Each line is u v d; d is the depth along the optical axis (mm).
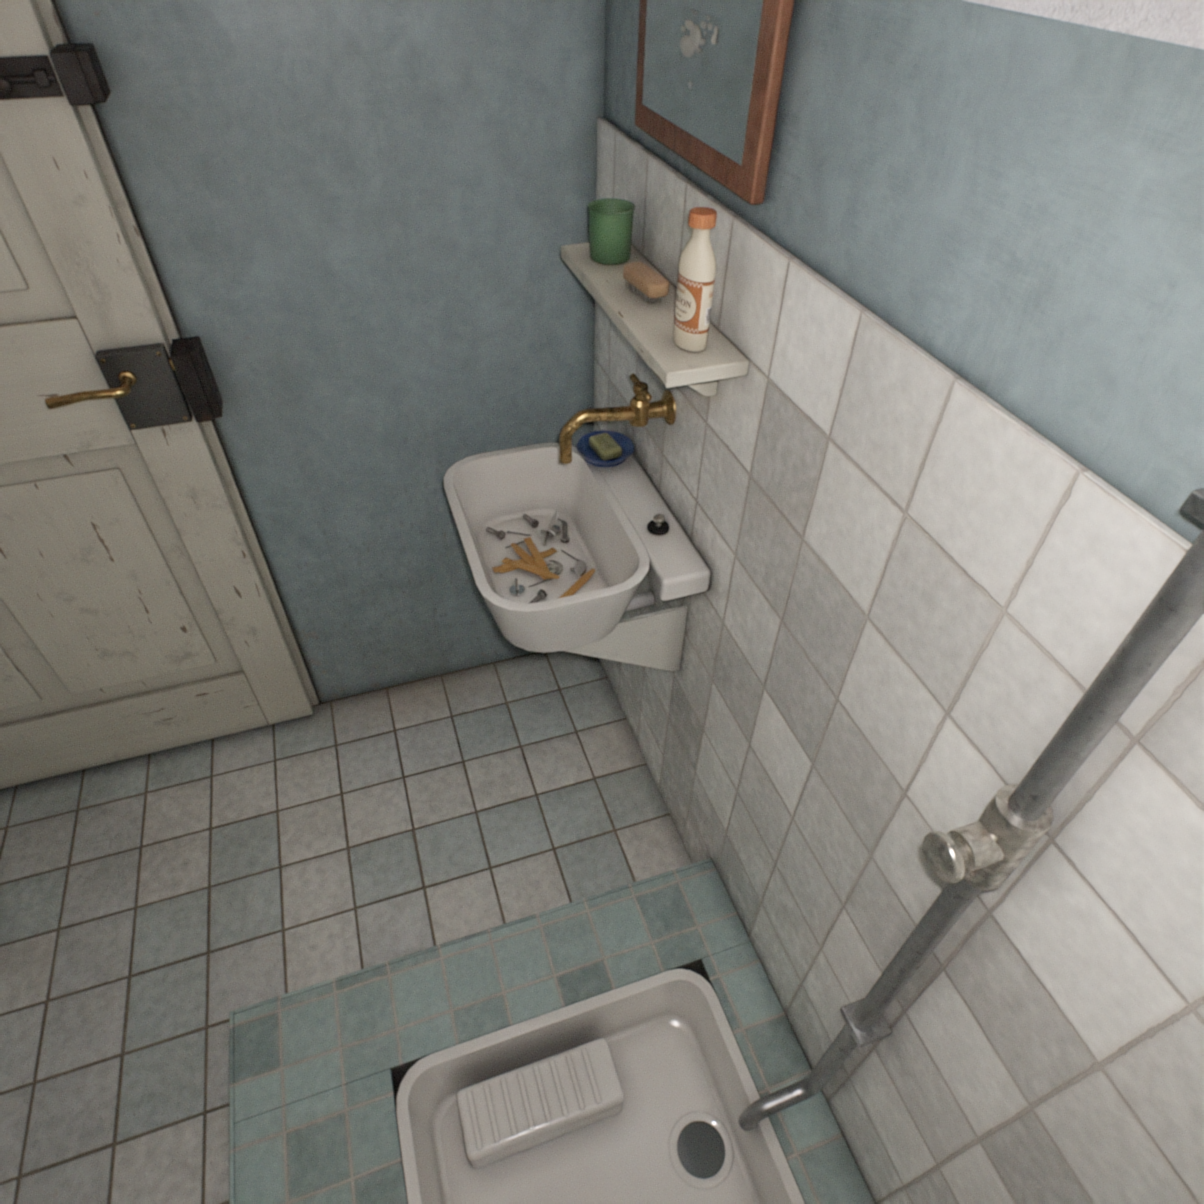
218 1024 1540
